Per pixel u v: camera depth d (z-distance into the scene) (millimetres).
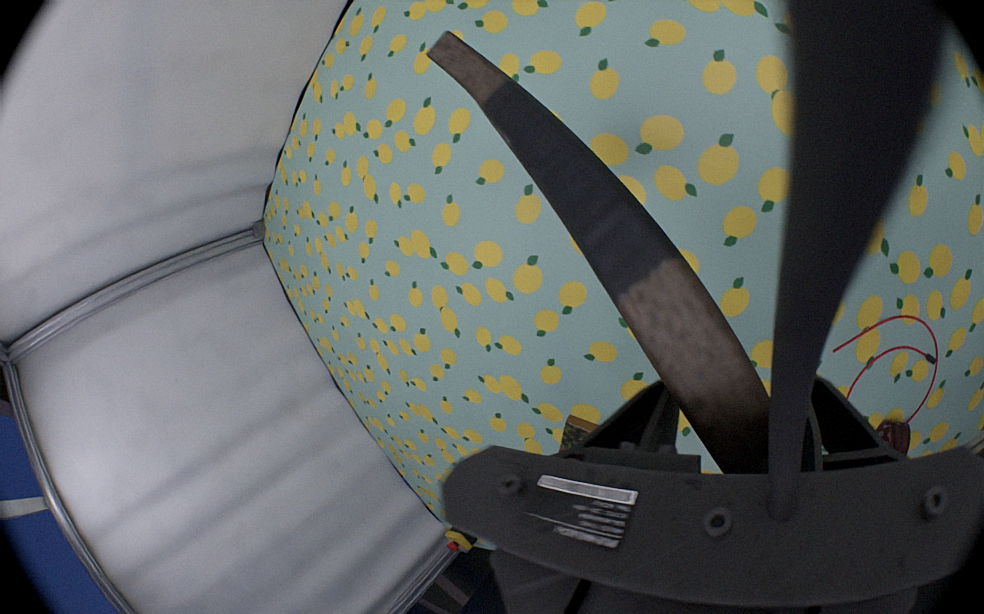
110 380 465
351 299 724
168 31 208
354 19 427
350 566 737
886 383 199
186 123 400
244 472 667
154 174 421
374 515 877
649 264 81
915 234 141
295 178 695
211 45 298
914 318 159
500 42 334
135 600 229
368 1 397
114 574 222
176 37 229
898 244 161
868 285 200
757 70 202
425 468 858
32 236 173
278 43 401
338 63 486
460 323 553
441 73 394
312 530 722
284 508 699
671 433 96
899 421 185
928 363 148
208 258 781
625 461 55
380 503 909
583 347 442
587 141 337
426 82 412
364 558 779
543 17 294
